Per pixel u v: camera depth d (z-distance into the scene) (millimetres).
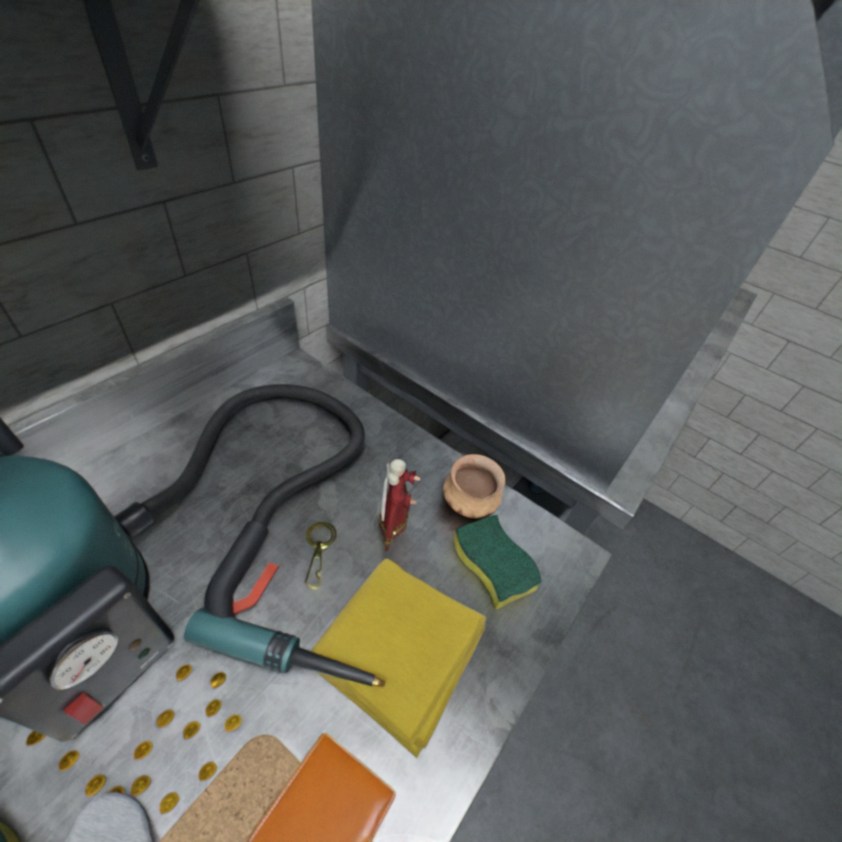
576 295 575
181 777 436
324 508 647
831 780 1270
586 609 1526
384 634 531
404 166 631
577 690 1356
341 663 493
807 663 1482
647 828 1158
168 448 688
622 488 728
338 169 706
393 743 471
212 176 604
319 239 804
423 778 454
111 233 546
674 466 1702
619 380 600
